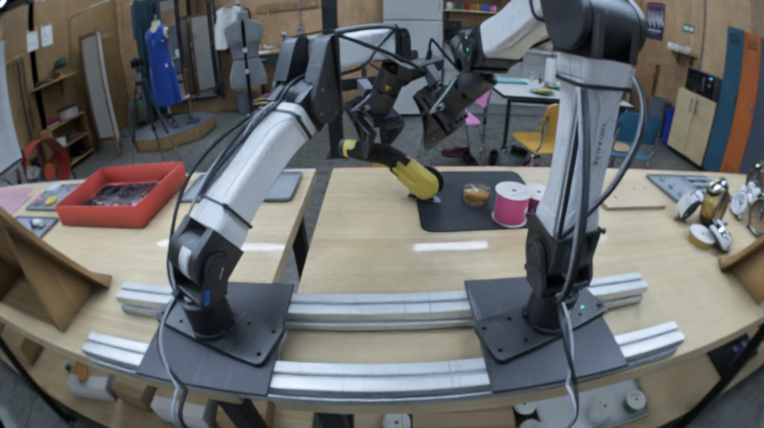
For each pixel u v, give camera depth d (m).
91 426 0.892
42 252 0.392
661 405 0.832
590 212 0.337
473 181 0.908
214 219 0.379
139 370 0.352
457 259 0.640
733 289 0.479
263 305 0.478
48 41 2.761
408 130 3.937
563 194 0.349
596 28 0.251
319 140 3.703
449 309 0.480
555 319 0.394
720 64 2.755
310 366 0.397
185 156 3.470
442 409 0.401
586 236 0.354
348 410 0.400
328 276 0.604
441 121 0.646
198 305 0.370
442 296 0.503
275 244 0.684
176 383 0.331
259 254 0.655
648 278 0.553
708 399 0.689
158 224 0.743
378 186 0.895
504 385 0.359
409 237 0.703
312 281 0.592
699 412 0.711
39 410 0.815
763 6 1.592
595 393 0.944
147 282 0.566
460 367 0.393
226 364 0.382
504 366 0.383
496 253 0.651
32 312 0.437
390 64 0.667
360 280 0.595
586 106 0.267
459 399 0.386
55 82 3.093
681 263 0.577
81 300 0.485
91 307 0.488
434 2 3.695
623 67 0.275
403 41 0.617
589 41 0.260
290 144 0.458
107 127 3.815
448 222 0.742
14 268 0.503
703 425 0.829
